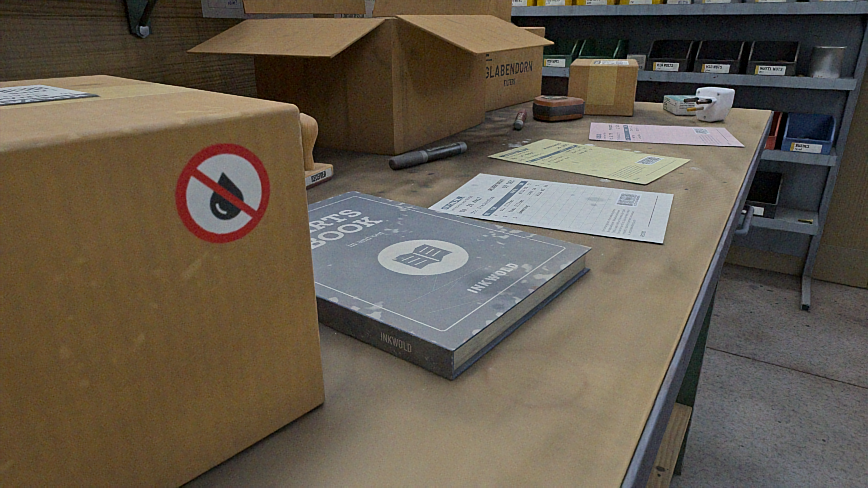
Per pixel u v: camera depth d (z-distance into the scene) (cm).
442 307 32.4
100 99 23.5
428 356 29.4
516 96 118.5
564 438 24.9
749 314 211.4
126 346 19.0
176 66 83.6
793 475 137.3
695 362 126.7
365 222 45.9
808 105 218.4
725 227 49.9
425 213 47.9
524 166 70.1
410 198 58.0
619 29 245.0
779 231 237.2
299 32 70.2
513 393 27.9
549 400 27.4
